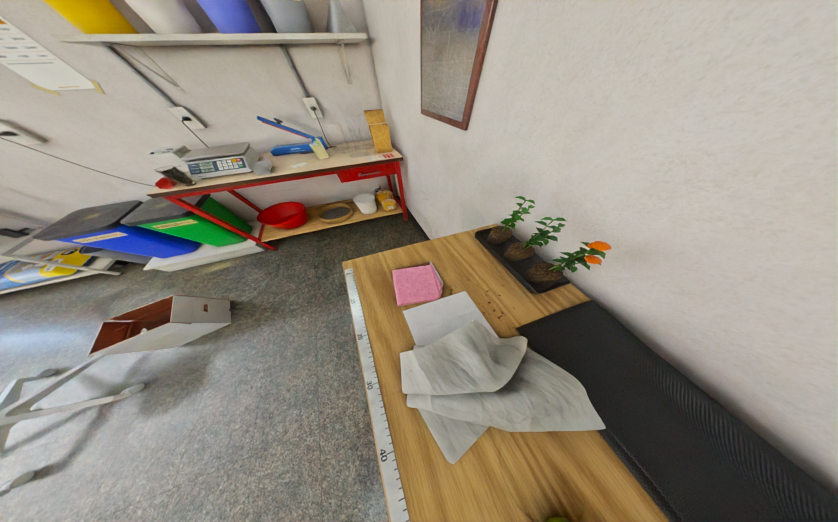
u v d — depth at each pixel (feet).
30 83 2.451
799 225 0.547
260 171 3.250
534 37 0.954
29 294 4.388
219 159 3.115
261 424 2.648
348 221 5.164
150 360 3.289
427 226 4.708
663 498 0.658
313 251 5.135
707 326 0.812
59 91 2.579
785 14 0.458
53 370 3.190
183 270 4.780
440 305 1.220
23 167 3.142
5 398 2.619
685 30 0.582
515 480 0.703
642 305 1.010
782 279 0.607
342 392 2.882
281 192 5.154
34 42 2.216
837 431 0.630
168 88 2.857
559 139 1.046
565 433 0.787
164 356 3.329
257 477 2.303
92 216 3.471
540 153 1.182
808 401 0.657
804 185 0.518
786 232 0.569
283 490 2.226
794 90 0.483
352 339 3.440
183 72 2.763
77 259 4.462
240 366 3.179
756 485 0.664
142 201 4.230
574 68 0.862
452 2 1.266
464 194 2.295
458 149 2.007
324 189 5.520
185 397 2.896
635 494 0.672
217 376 3.084
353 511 2.106
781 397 0.708
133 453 2.482
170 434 2.603
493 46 1.173
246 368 3.155
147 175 3.803
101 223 3.304
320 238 5.521
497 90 1.277
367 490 2.207
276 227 4.800
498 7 1.052
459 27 1.298
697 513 0.634
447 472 0.722
